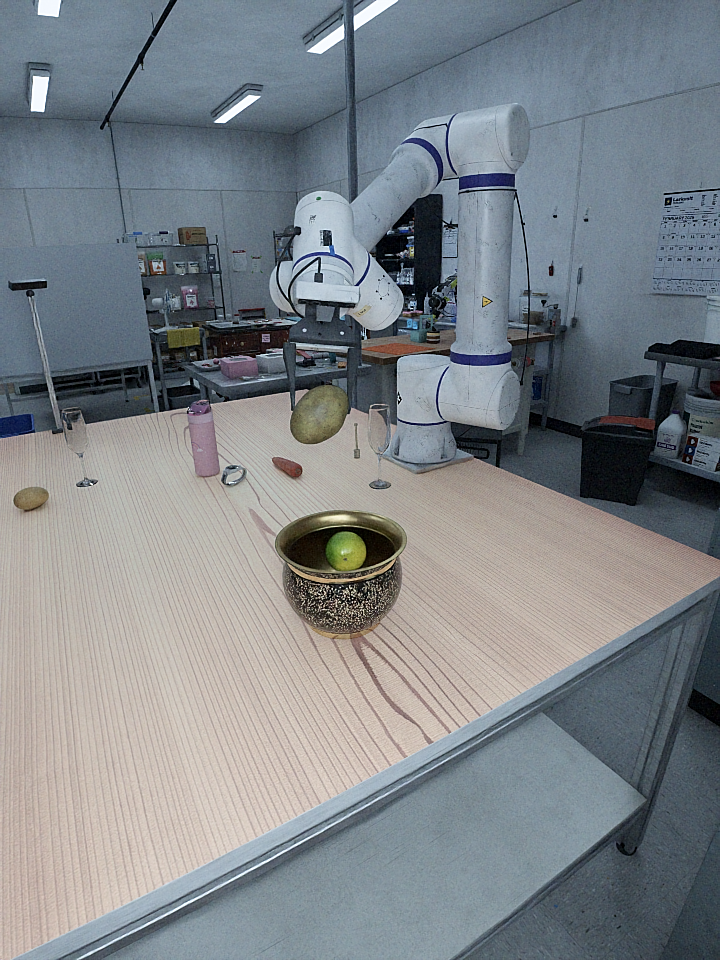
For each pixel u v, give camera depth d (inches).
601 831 45.57
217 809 22.93
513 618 34.90
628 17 131.65
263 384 102.25
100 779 24.35
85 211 255.93
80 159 247.85
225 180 284.39
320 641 33.38
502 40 166.10
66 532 48.08
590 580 38.66
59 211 250.35
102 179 255.24
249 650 32.74
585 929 46.04
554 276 171.03
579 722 68.37
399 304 39.01
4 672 31.12
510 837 45.56
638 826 49.76
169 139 264.43
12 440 75.34
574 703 71.42
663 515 122.30
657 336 146.31
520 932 46.17
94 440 73.98
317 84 210.99
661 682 44.62
